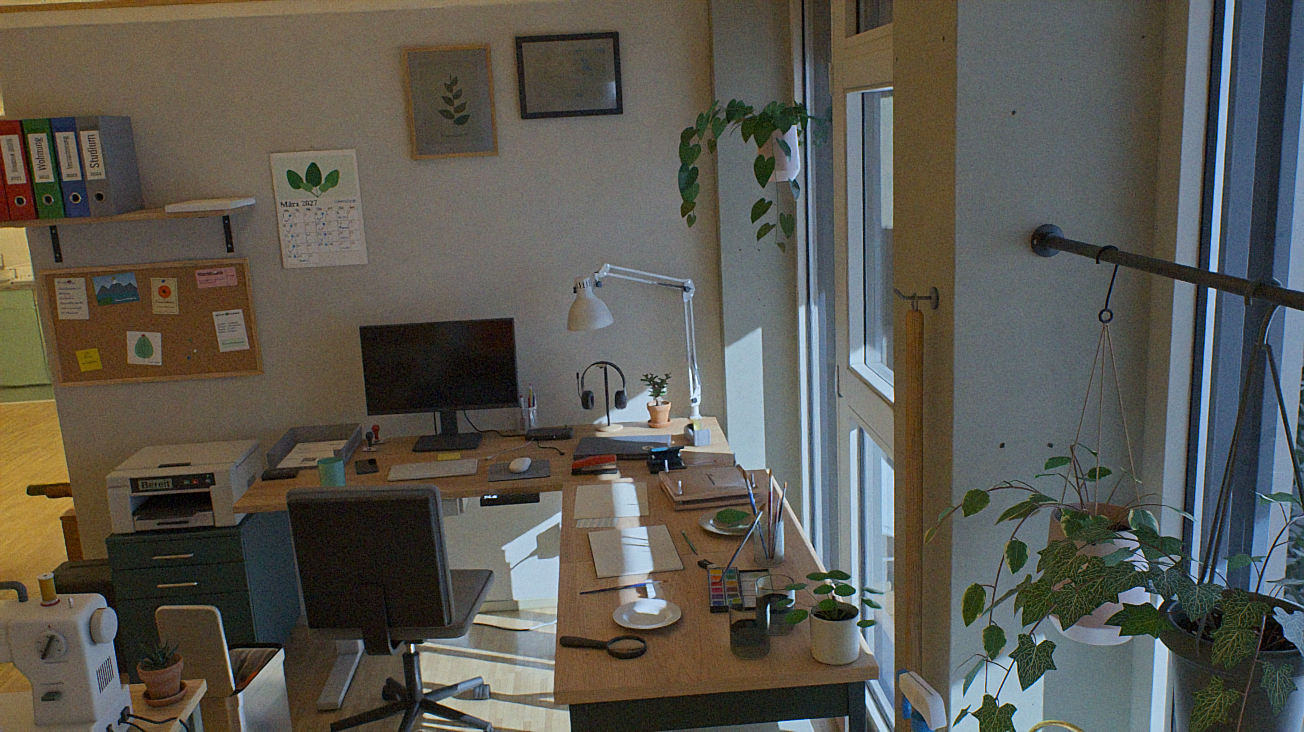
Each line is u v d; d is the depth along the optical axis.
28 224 3.612
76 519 4.281
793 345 4.069
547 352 4.108
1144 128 1.432
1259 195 1.465
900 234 1.691
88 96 3.810
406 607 3.074
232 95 3.839
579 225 4.012
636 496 3.228
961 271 1.458
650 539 2.868
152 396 4.052
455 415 3.990
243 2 3.775
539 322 4.082
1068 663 1.596
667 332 4.120
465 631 3.160
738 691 2.188
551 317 4.080
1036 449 1.520
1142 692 1.572
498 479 3.514
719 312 4.116
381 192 3.943
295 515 3.009
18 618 1.938
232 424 4.094
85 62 3.785
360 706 3.642
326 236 3.958
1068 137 1.428
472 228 3.991
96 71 3.794
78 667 1.958
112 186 3.608
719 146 3.893
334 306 4.021
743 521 2.968
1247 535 1.553
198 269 3.951
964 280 1.461
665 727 2.196
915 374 1.551
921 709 1.474
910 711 1.536
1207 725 0.878
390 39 3.831
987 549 1.548
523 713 3.544
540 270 4.040
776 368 4.084
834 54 3.192
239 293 3.979
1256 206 1.468
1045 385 1.500
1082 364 1.497
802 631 2.329
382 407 3.899
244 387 4.066
